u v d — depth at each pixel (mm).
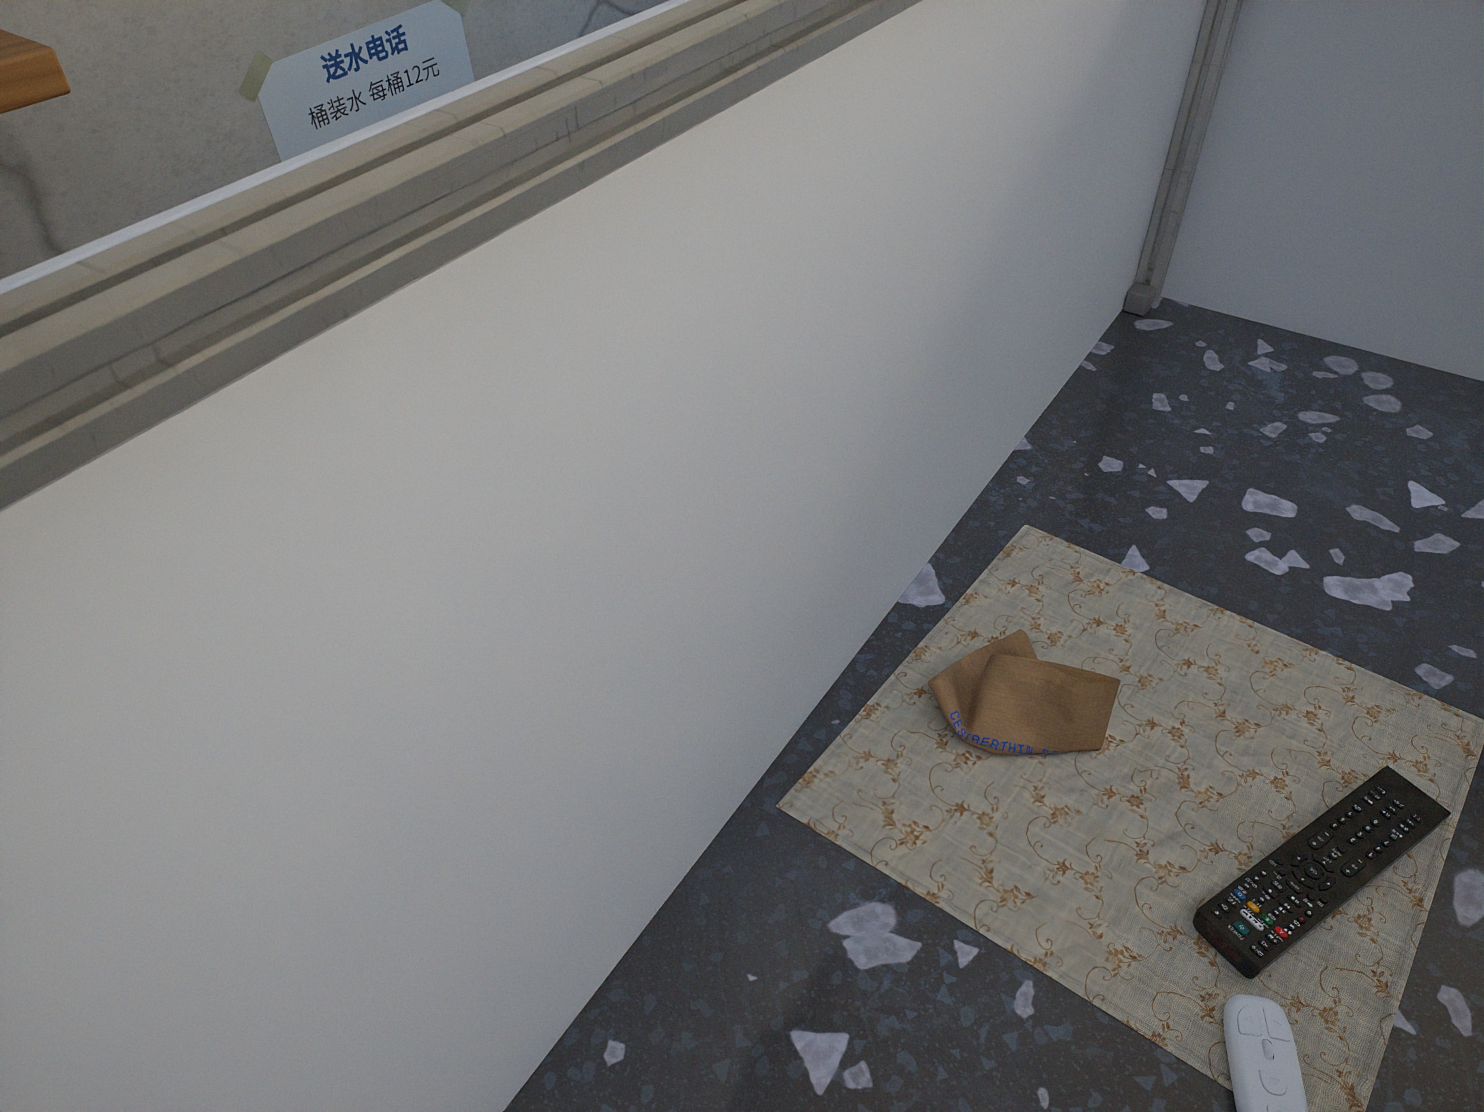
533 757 508
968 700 837
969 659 865
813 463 666
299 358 311
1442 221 1122
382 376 341
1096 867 743
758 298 530
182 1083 383
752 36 392
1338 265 1203
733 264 498
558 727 518
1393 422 1133
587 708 536
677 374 492
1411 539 995
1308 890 705
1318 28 1085
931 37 587
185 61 730
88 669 290
